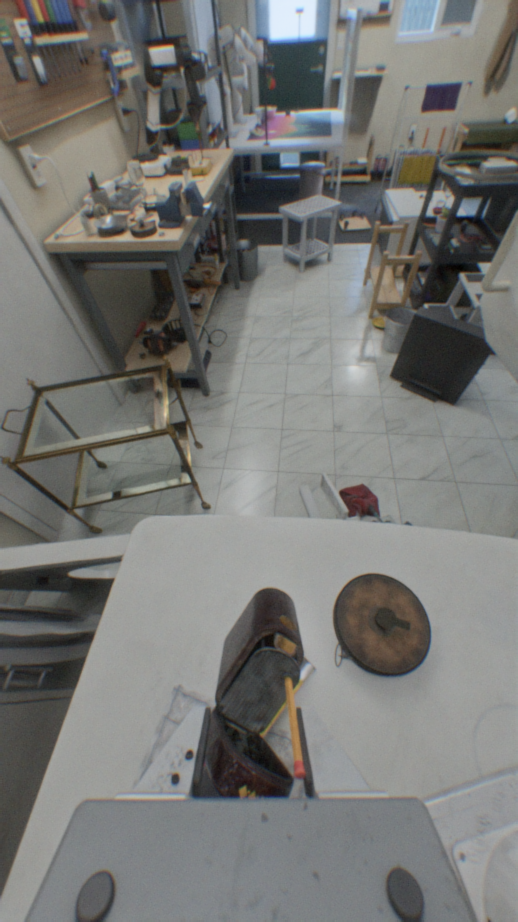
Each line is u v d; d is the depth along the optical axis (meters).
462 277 1.961
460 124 4.076
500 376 2.019
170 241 1.301
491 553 0.441
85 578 1.061
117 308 1.955
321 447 1.773
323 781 0.095
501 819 0.287
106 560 0.776
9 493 1.282
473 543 0.450
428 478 1.620
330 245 2.939
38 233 1.348
